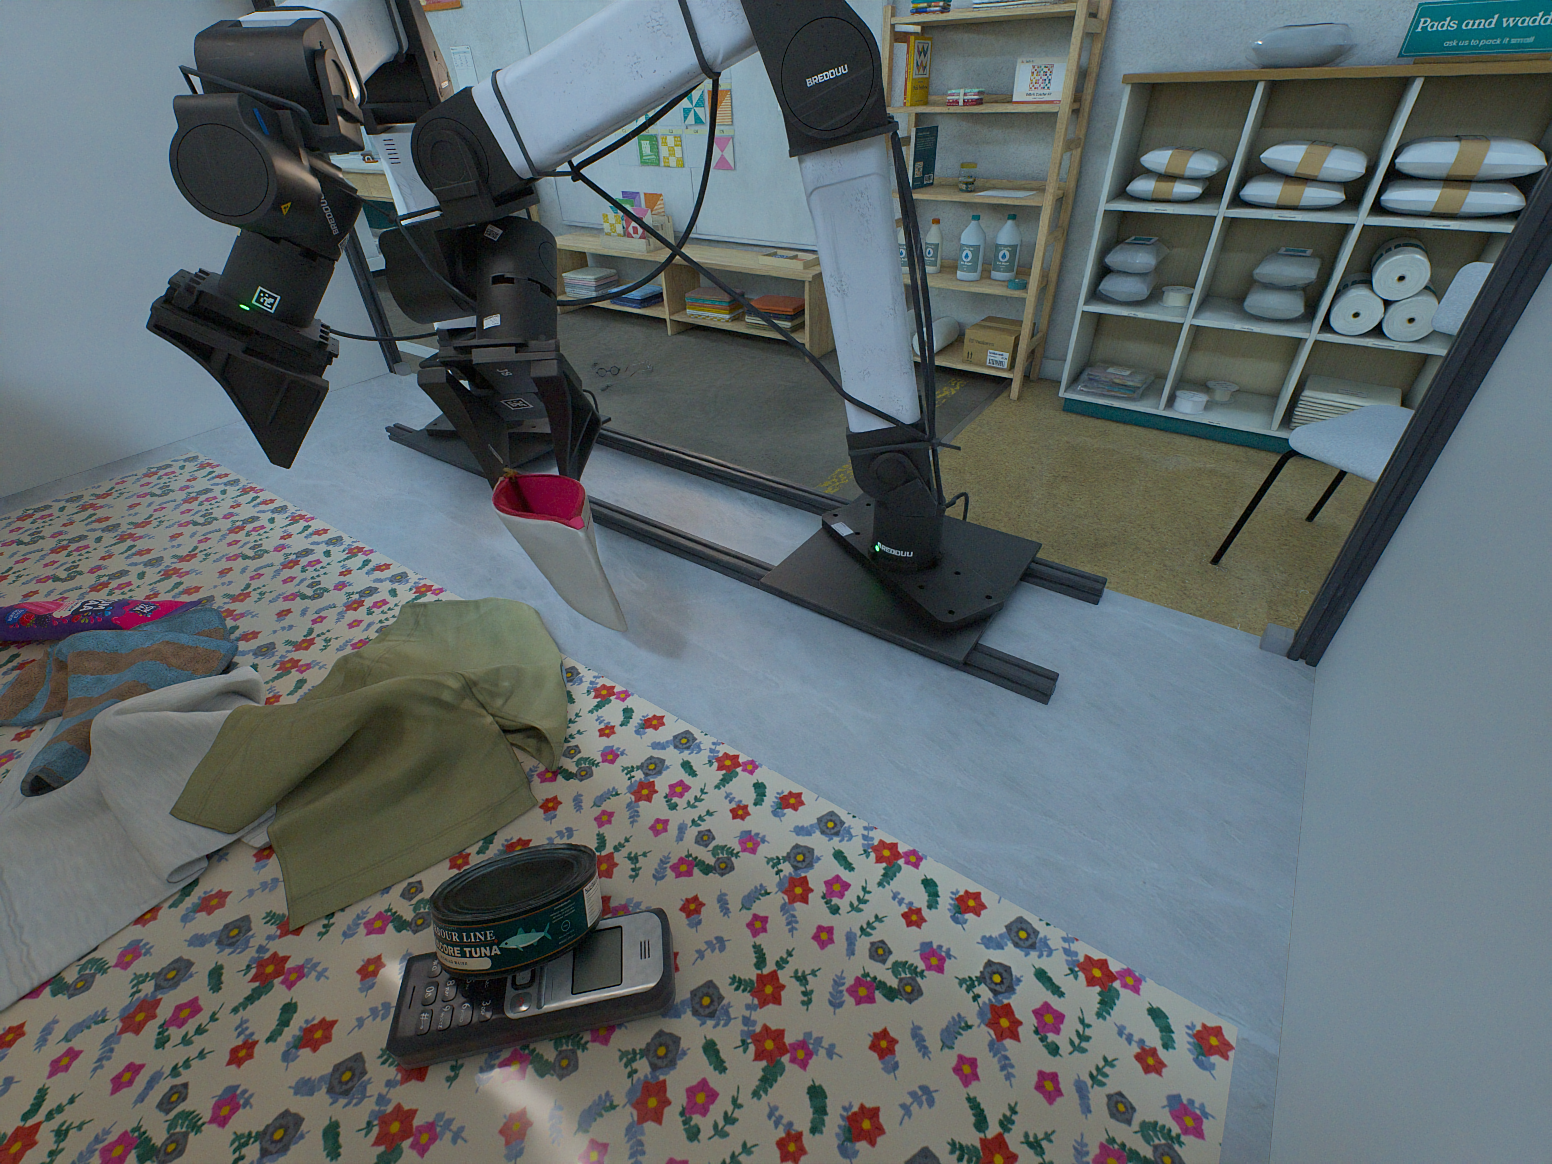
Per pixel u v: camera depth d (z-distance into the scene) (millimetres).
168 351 946
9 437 848
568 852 405
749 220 3917
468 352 467
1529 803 219
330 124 462
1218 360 2996
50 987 381
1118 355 3210
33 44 769
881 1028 352
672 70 422
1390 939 273
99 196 847
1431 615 356
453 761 488
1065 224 3031
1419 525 429
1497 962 206
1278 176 2425
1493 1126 183
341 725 464
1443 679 314
